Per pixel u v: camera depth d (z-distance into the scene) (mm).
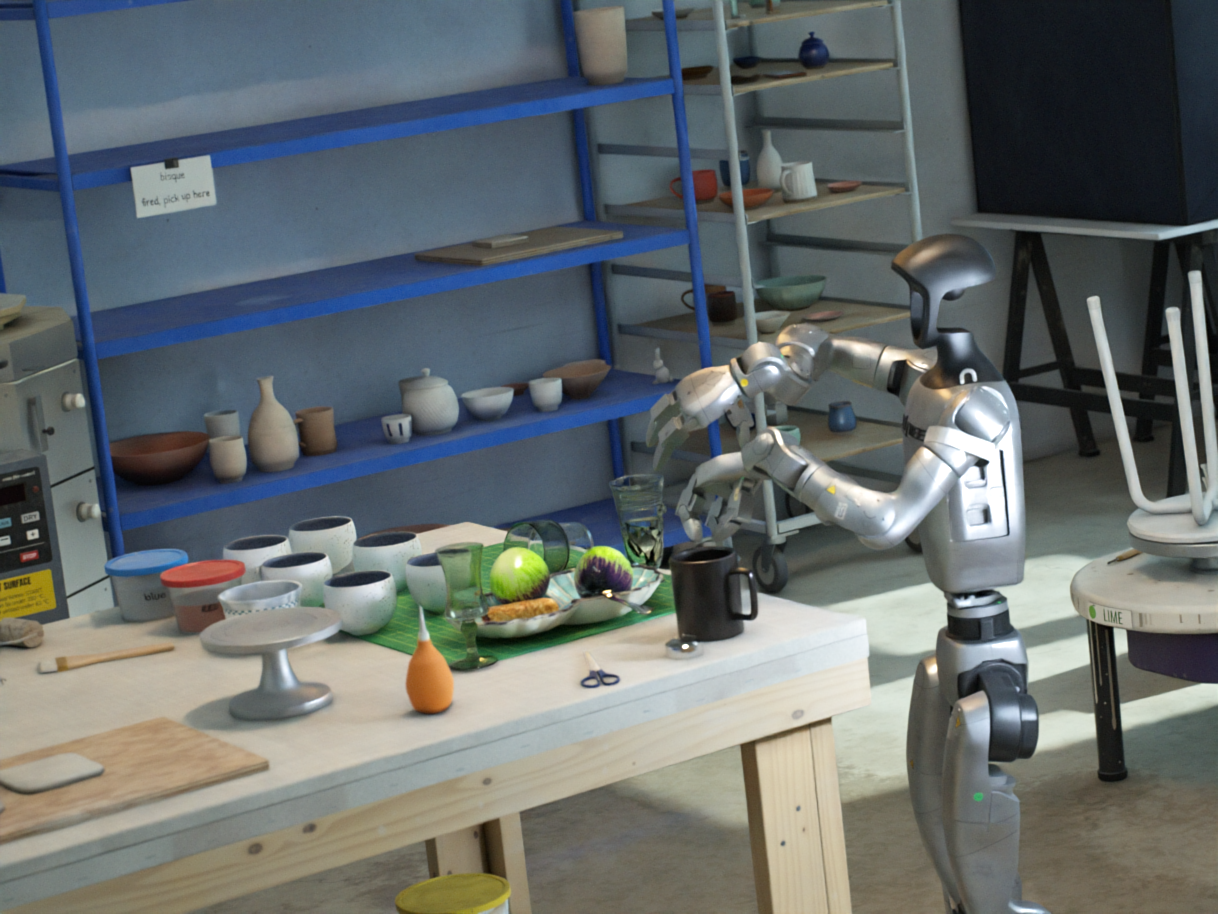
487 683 4044
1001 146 8784
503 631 4171
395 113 7520
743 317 7914
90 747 3895
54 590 6171
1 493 6090
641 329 8173
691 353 8449
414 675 3912
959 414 4181
